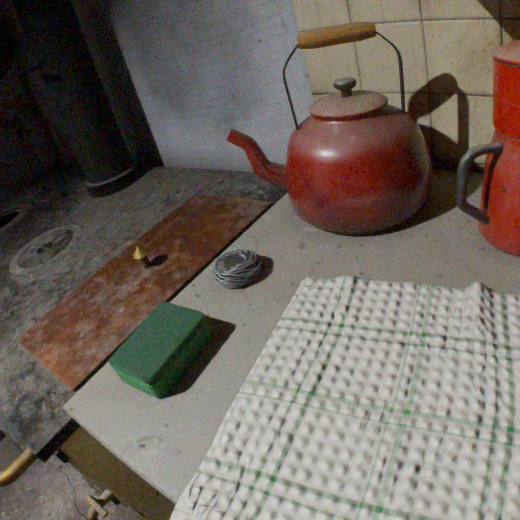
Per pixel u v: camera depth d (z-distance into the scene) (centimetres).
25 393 46.0
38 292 65.3
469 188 53.7
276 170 54.8
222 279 48.1
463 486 24.1
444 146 57.7
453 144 56.6
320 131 47.4
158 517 57.4
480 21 43.4
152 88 87.6
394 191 45.9
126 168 94.3
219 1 63.9
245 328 42.6
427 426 28.7
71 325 54.3
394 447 28.1
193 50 74.2
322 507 25.8
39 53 74.0
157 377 36.2
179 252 62.9
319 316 41.3
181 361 38.8
